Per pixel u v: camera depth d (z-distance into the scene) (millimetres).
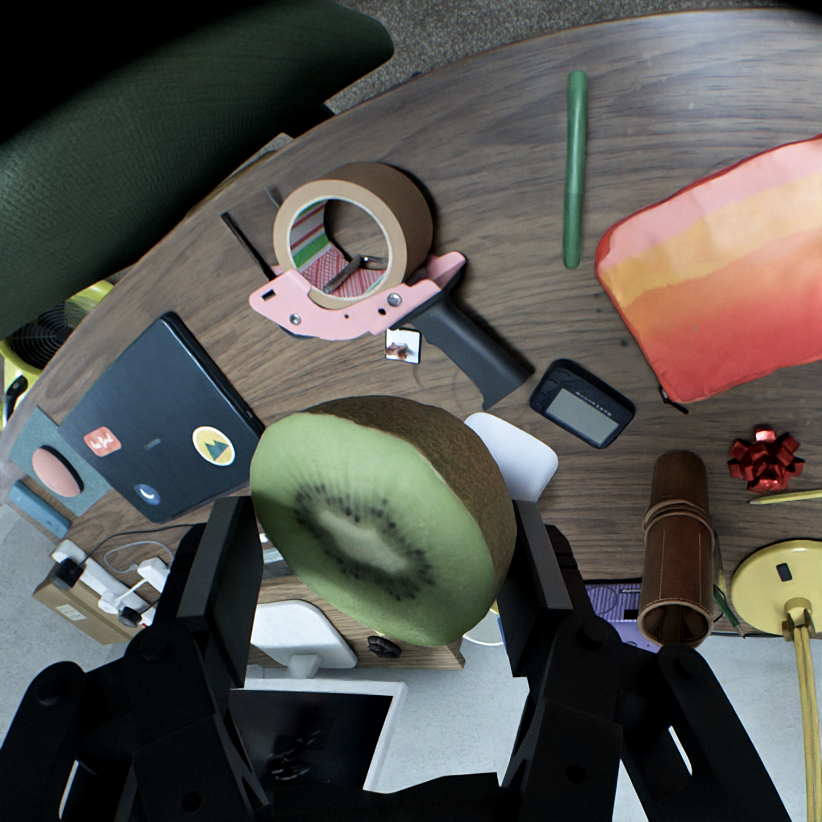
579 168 162
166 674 58
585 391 319
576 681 75
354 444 66
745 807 72
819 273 170
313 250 212
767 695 570
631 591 528
